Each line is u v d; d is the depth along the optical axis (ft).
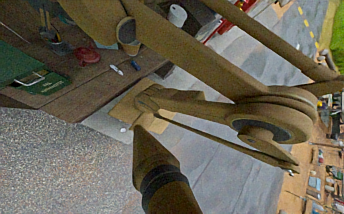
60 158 3.437
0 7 1.005
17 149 3.068
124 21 0.456
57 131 3.475
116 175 4.057
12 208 2.916
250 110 0.433
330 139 16.863
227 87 0.551
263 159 0.503
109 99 1.778
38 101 1.347
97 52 1.562
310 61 0.397
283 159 0.463
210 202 5.828
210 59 0.457
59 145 3.460
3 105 1.667
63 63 1.495
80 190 3.563
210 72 0.522
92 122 3.898
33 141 3.221
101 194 3.796
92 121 3.901
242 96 0.550
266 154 0.515
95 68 1.659
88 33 0.540
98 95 1.637
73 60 1.549
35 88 1.164
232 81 0.499
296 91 0.428
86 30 0.523
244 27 0.405
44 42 1.432
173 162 0.364
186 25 2.520
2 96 1.543
